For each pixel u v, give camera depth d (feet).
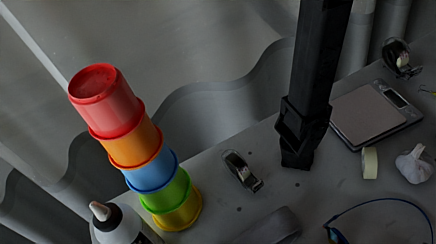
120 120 1.425
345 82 2.516
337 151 2.196
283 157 2.159
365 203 1.926
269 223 1.882
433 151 2.049
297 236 1.916
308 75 1.641
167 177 1.799
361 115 2.252
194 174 2.348
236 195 2.178
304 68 1.650
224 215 2.117
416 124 2.180
